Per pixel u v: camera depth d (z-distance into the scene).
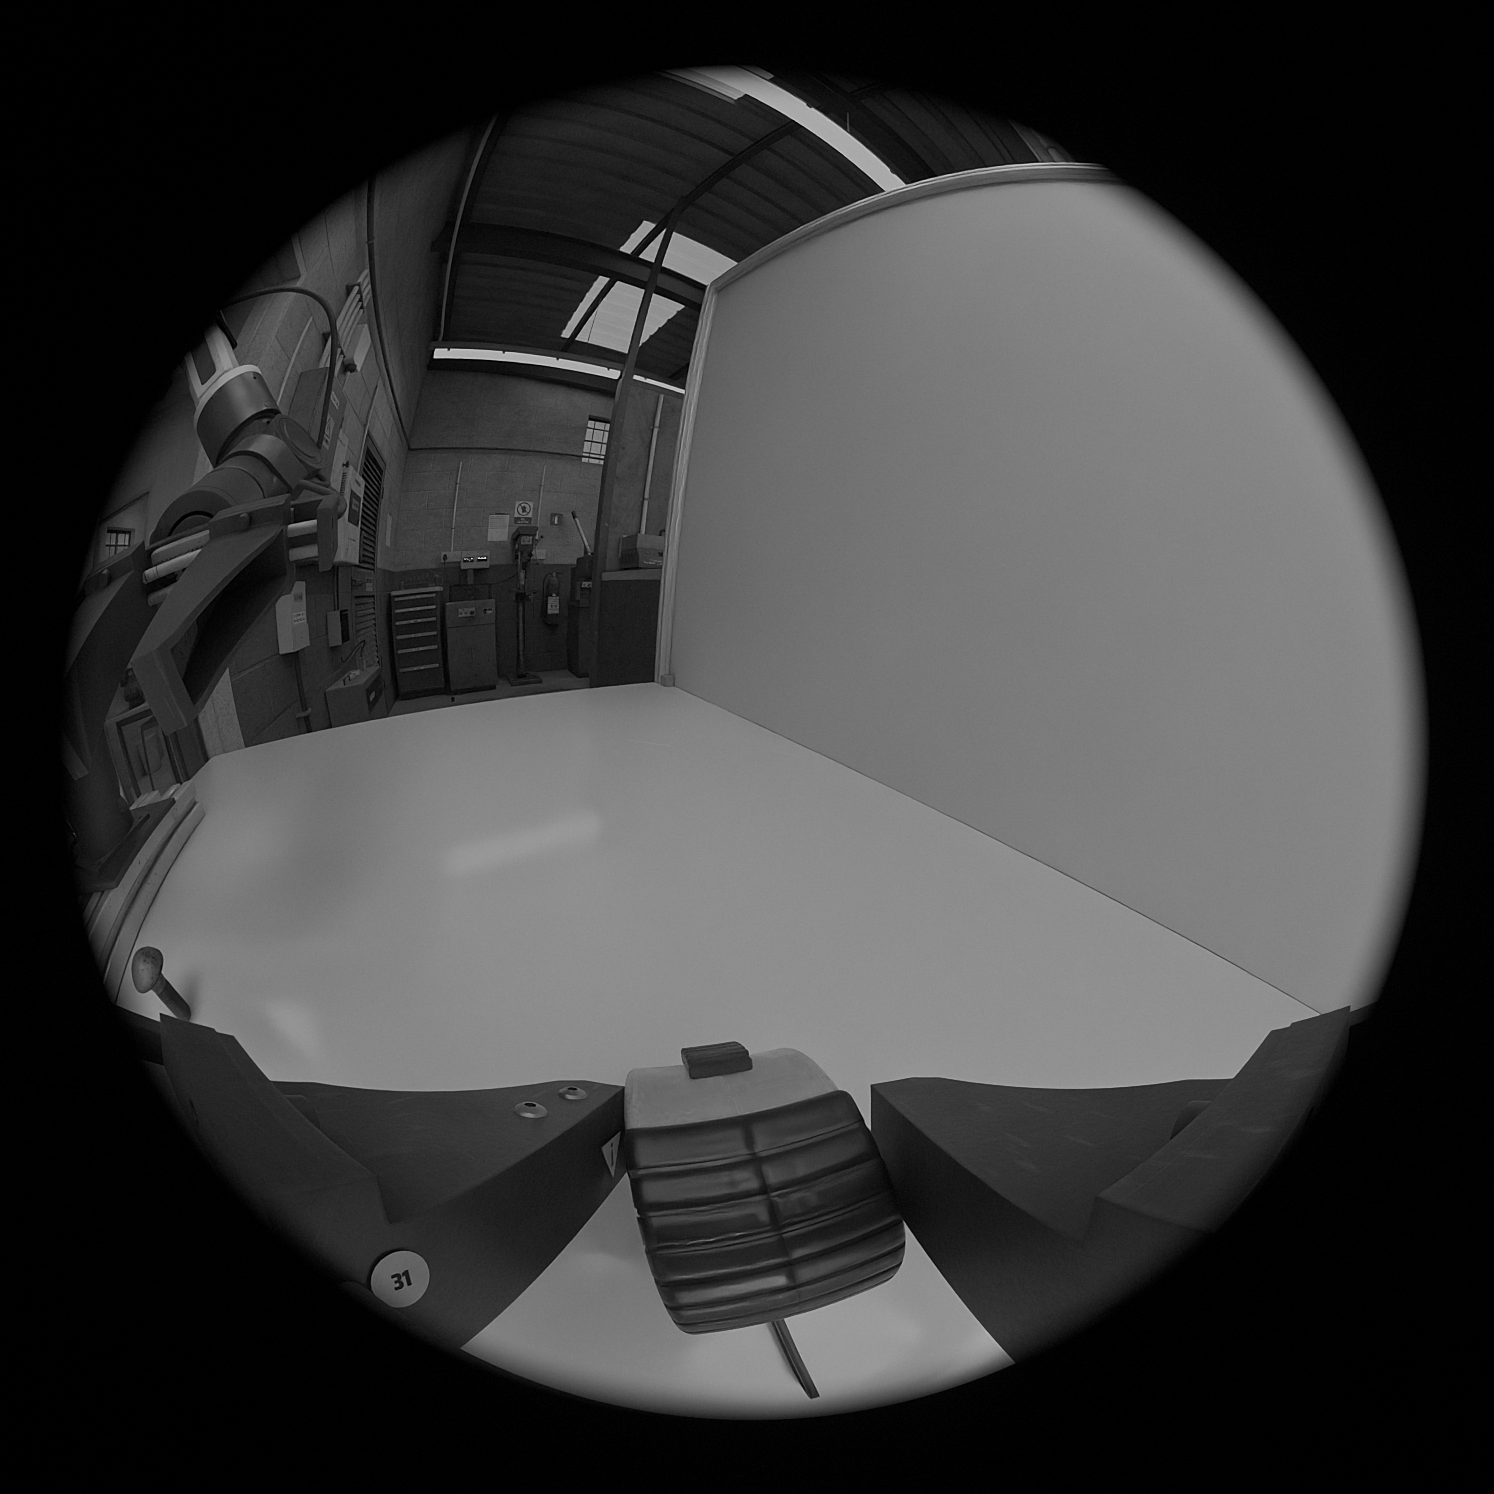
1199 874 0.144
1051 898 0.218
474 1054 0.096
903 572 0.323
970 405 0.218
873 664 0.370
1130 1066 0.080
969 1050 0.120
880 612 0.352
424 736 0.360
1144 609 0.168
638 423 1.303
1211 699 0.135
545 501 3.136
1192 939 0.140
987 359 0.183
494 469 2.642
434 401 1.862
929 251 0.142
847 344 0.276
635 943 0.175
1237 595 0.099
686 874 0.232
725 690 0.560
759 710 0.512
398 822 0.216
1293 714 0.071
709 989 0.155
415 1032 0.093
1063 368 0.137
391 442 1.453
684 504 0.562
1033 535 0.223
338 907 0.130
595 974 0.153
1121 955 0.153
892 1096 0.052
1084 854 0.230
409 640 2.434
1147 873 0.184
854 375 0.288
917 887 0.235
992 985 0.155
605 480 1.347
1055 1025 0.121
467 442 2.323
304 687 0.840
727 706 0.563
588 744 0.398
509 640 3.492
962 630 0.293
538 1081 0.096
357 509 0.996
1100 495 0.167
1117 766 0.205
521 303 1.370
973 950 0.180
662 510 1.574
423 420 1.901
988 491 0.239
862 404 0.296
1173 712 0.163
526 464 2.823
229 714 0.367
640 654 1.310
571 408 2.788
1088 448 0.158
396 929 0.137
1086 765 0.226
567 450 3.010
